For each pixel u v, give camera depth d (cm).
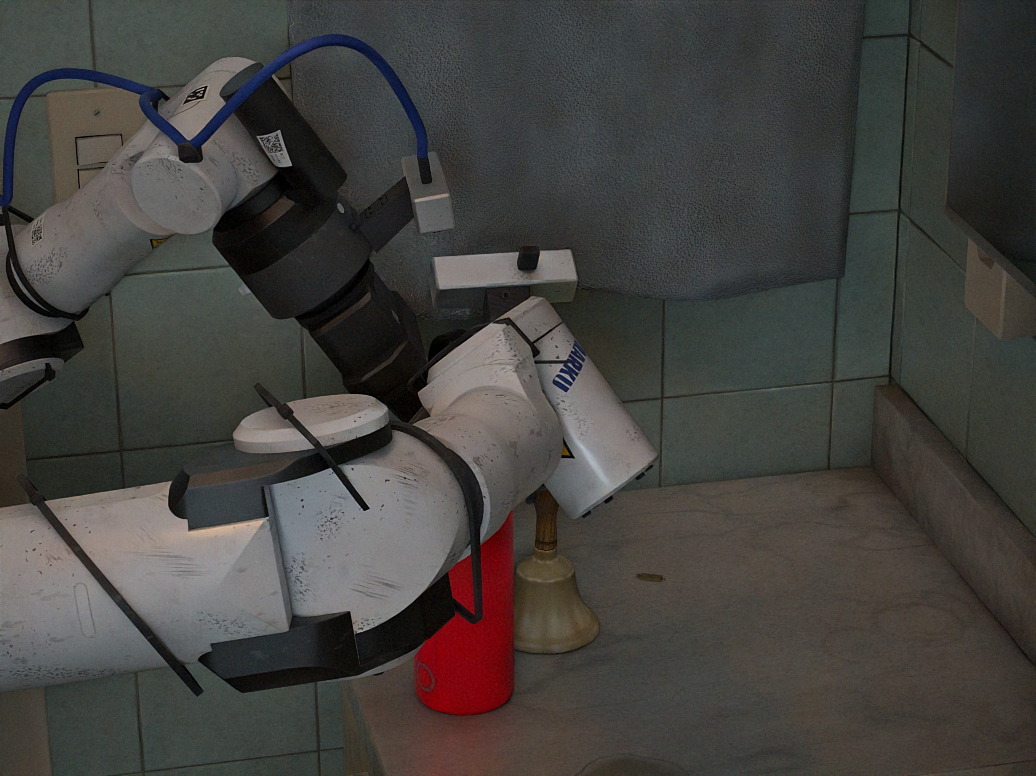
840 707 194.8
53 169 207.2
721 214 211.4
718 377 228.0
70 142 206.6
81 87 205.9
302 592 131.7
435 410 149.6
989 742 190.2
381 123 204.2
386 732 191.9
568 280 168.3
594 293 222.3
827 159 214.1
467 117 204.4
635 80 207.9
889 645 203.1
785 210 213.9
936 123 215.3
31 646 128.2
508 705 195.2
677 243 212.2
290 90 209.7
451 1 200.8
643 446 155.1
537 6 205.5
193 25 205.9
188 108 175.7
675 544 218.6
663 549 217.8
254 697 230.2
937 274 218.3
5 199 190.7
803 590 211.3
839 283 227.1
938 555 216.6
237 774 232.8
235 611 127.9
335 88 203.0
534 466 144.5
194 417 218.7
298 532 130.9
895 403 225.8
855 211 224.7
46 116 206.2
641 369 226.1
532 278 167.9
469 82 203.5
